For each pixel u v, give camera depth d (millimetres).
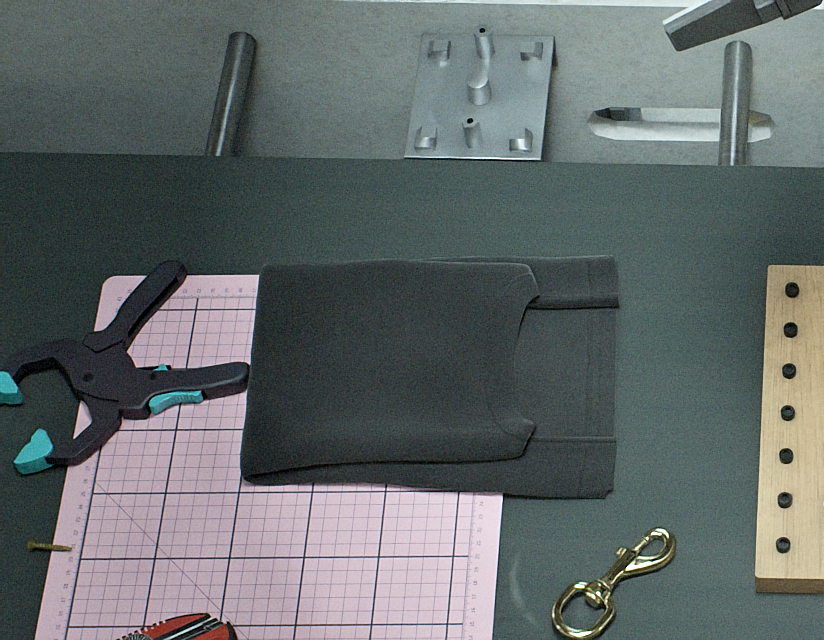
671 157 2047
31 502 1634
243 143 2044
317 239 1758
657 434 1665
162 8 1901
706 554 1612
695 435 1665
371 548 1611
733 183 1788
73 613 1584
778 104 1984
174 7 1900
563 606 1590
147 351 1699
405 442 1627
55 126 2030
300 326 1694
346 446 1624
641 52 1932
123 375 1669
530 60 1902
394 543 1613
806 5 1309
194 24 1916
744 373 1693
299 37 1927
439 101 1879
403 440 1628
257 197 1780
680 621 1584
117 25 1919
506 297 1706
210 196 1780
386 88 1978
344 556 1608
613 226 1765
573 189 1784
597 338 1705
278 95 1989
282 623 1580
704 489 1640
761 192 1783
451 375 1674
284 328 1691
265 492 1635
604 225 1766
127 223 1766
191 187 1785
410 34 1920
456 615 1583
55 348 1683
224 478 1641
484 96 1870
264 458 1626
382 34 1921
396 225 1765
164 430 1663
